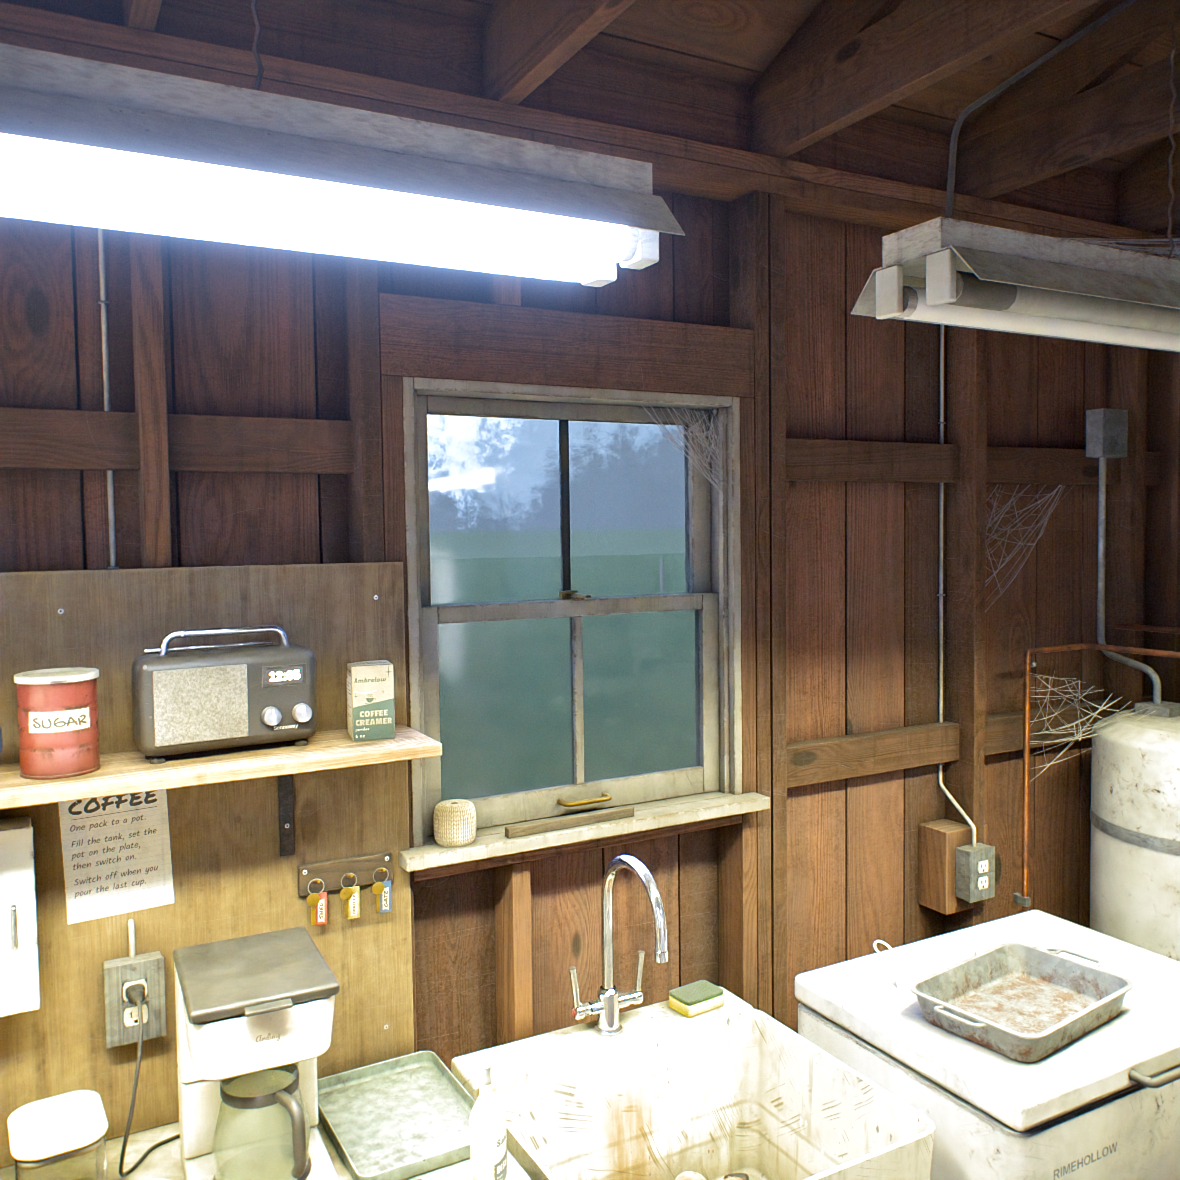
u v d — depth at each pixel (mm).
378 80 1758
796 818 2372
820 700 2393
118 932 1602
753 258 2147
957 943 2212
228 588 1660
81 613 1561
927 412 2520
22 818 1520
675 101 2120
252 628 1594
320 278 1814
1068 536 2784
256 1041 1357
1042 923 2317
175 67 1605
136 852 1609
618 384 2002
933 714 2568
